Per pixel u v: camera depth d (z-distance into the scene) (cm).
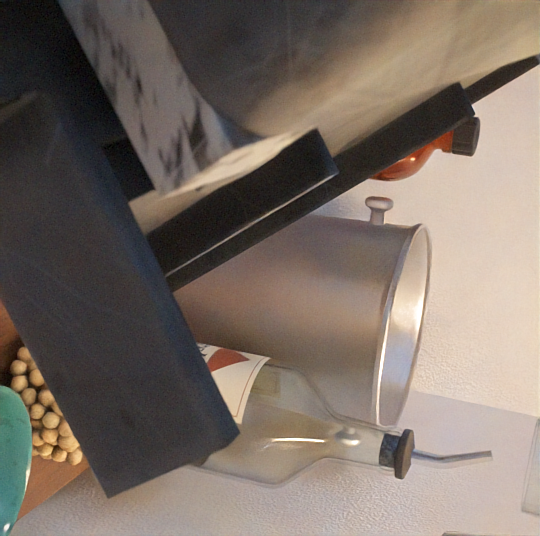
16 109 5.5
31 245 5.8
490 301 111.1
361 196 113.1
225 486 87.9
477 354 112.5
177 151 5.1
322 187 12.2
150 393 5.6
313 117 5.2
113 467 5.9
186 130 5.1
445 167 110.0
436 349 113.7
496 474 96.4
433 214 111.2
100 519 80.3
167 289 5.5
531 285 109.6
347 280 82.1
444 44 5.1
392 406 93.0
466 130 91.3
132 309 5.5
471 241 110.5
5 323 68.6
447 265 111.7
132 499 83.9
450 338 113.0
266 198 9.4
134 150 5.9
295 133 5.4
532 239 108.7
